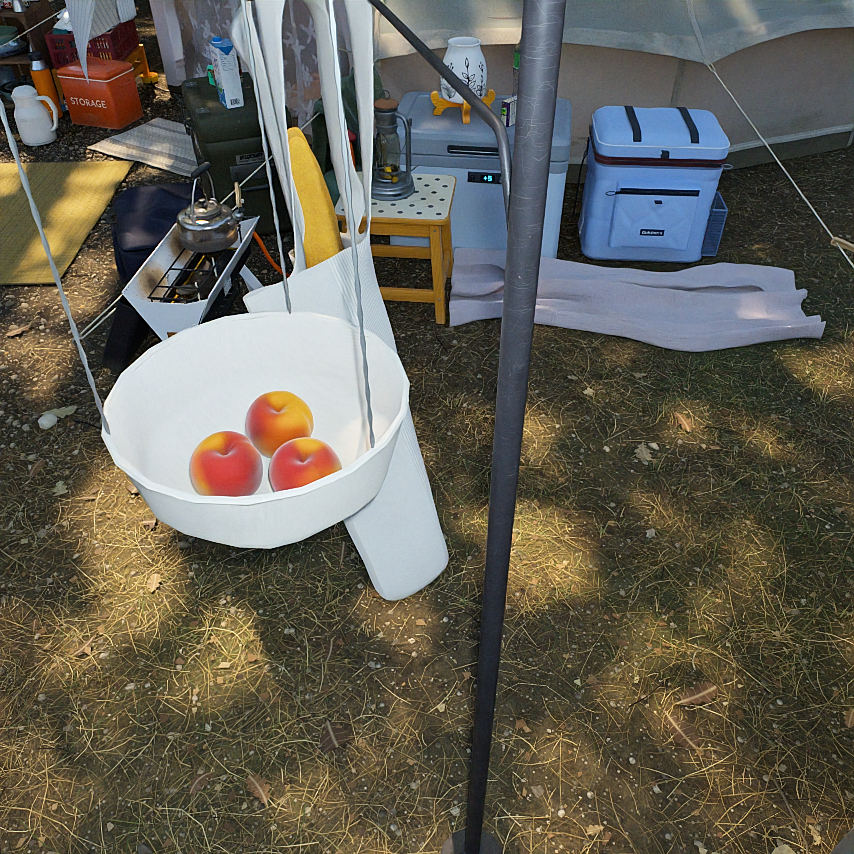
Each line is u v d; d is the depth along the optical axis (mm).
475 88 2292
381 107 2019
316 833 1200
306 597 1543
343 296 886
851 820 1210
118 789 1256
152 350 777
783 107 3035
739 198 2919
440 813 1221
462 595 1544
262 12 760
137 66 3886
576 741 1313
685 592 1543
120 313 1957
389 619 1502
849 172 3104
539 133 428
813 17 2736
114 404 718
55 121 3322
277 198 2619
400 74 2773
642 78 2762
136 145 3332
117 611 1519
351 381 839
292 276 860
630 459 1841
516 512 1705
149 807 1230
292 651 1449
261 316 828
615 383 2063
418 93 2538
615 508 1721
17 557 1617
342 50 2798
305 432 795
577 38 2590
